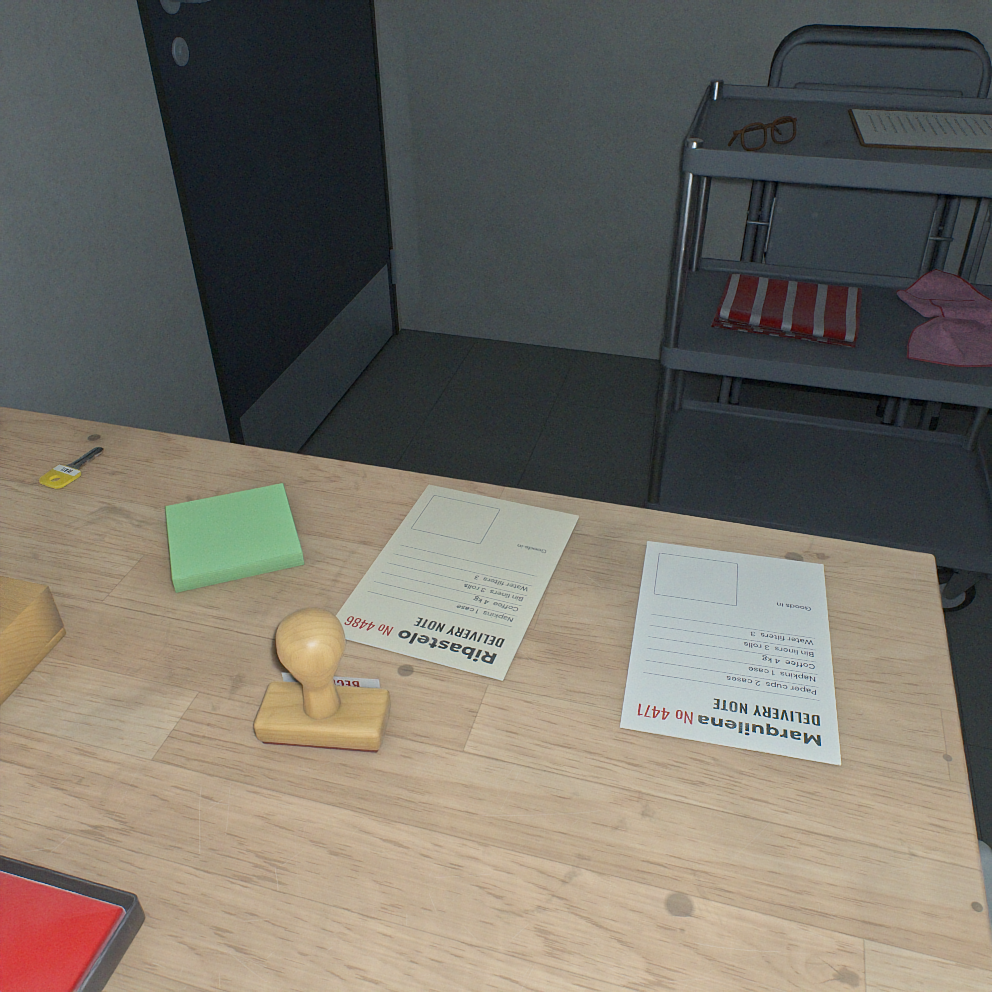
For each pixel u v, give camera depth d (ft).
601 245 8.201
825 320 5.571
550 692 1.575
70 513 1.993
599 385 8.313
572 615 1.725
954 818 1.371
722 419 6.897
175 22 5.077
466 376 8.470
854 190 6.659
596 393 8.199
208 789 1.425
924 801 1.395
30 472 2.119
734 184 7.590
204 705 1.560
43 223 4.365
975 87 6.305
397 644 1.658
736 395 7.691
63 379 4.661
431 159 8.176
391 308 8.901
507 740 1.494
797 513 5.970
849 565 1.830
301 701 1.492
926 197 6.552
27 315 4.358
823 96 5.563
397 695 1.573
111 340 4.973
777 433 6.735
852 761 1.455
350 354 8.108
